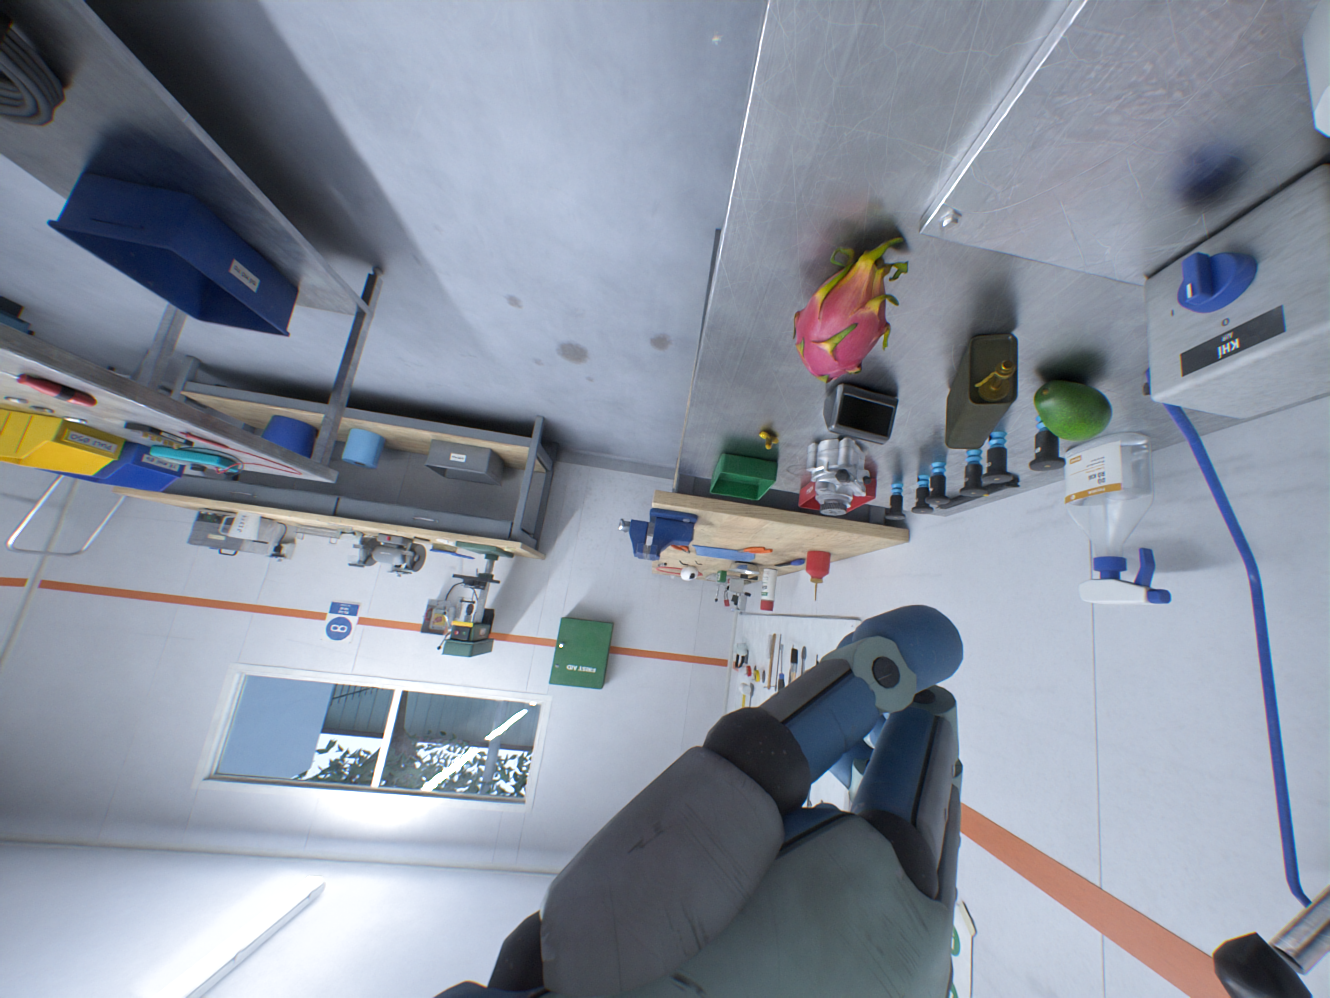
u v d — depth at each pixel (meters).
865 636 0.093
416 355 2.312
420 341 2.172
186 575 2.952
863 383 0.542
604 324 1.858
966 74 0.238
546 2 0.874
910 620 0.090
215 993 1.854
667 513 1.165
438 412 3.048
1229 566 0.519
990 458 0.615
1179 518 0.577
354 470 3.204
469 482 3.298
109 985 1.831
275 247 1.368
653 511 1.163
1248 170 0.256
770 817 0.062
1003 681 0.818
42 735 2.708
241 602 2.969
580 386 2.422
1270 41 0.204
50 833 2.636
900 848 0.064
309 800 2.836
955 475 0.793
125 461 1.334
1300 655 0.452
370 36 0.966
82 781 2.697
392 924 2.342
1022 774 0.749
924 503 0.797
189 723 2.819
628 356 2.073
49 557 2.864
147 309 2.196
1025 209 0.294
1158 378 0.314
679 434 2.902
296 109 1.140
